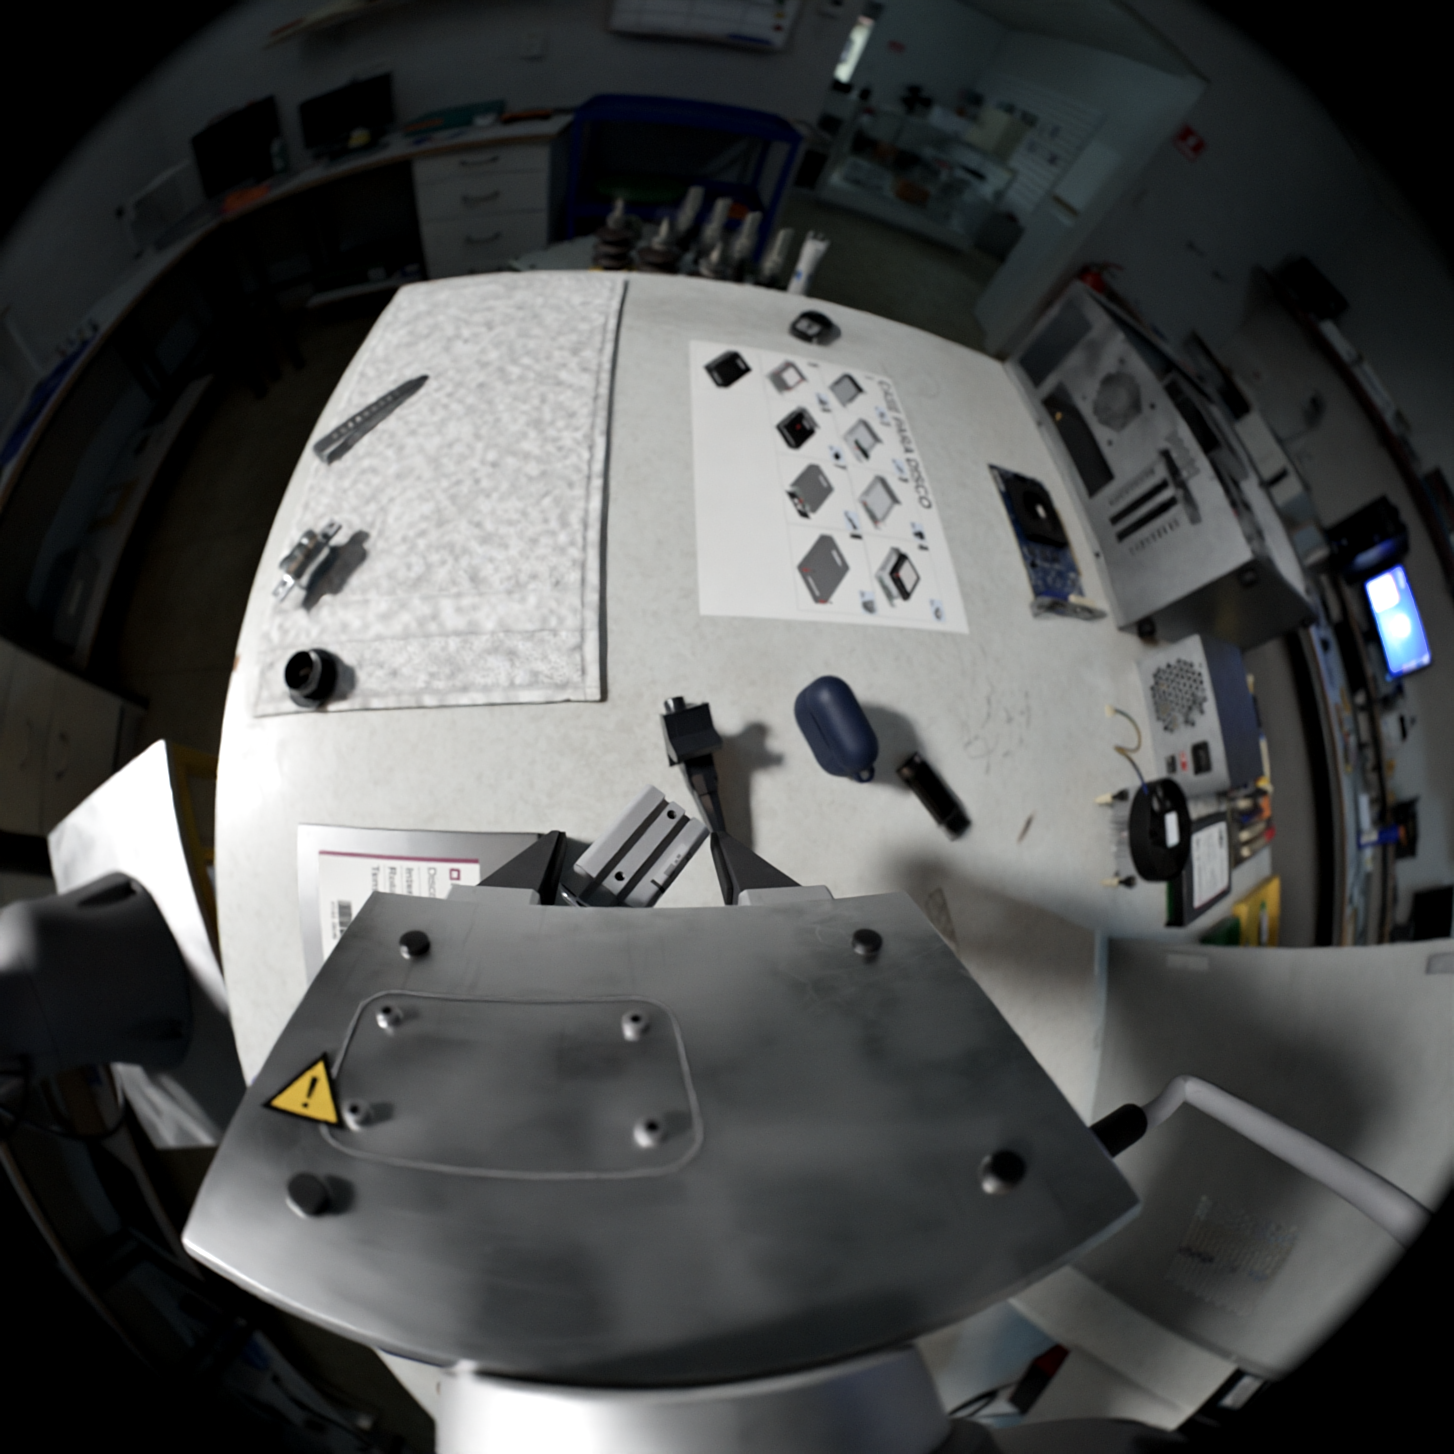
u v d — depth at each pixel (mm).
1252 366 1142
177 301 628
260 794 223
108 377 473
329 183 507
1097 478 455
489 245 947
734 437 357
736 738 298
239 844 211
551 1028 63
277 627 245
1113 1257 157
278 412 1073
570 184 815
